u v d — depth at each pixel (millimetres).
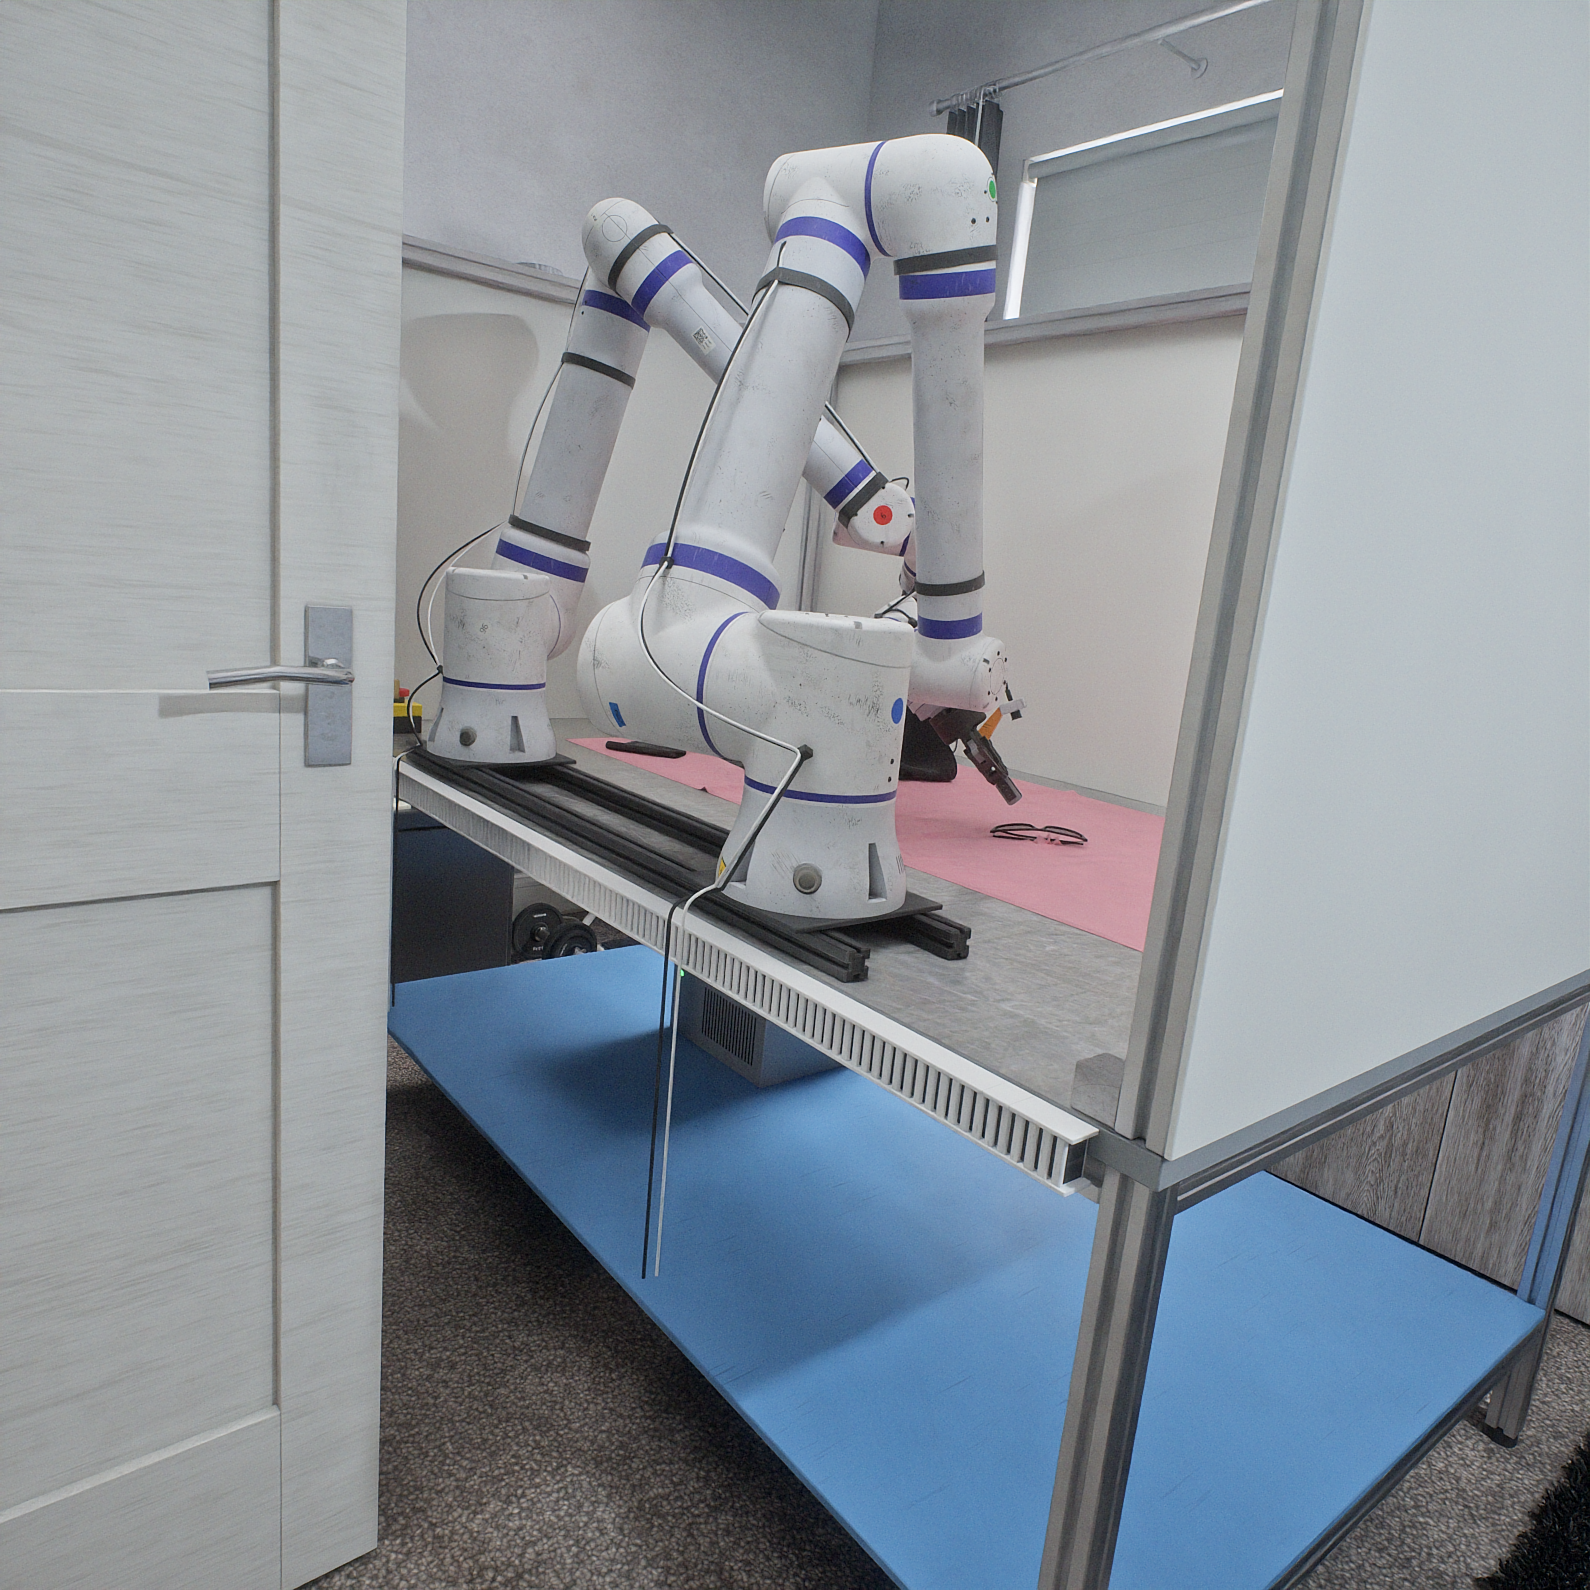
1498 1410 1606
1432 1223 2077
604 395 1802
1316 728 731
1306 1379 1365
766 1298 1424
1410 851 871
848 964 1004
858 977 1014
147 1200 1040
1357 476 695
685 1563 1297
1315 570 687
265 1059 1084
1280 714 698
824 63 3567
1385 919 869
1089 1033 939
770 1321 1381
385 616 1055
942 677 1461
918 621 1469
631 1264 1467
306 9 909
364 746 1068
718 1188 1665
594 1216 1566
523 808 1508
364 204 968
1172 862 721
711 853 1399
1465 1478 1539
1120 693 2094
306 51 916
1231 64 2764
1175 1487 1179
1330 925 809
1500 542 853
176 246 898
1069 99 3124
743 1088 1993
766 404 1214
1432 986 964
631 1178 1671
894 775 1107
